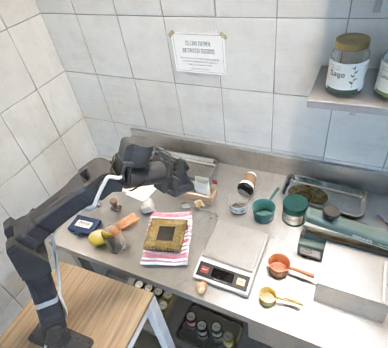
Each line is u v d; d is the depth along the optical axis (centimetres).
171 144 157.1
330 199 127.0
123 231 128.5
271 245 115.3
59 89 157.5
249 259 107.2
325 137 122.1
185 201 136.1
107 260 119.5
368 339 90.0
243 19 107.0
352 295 89.7
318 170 130.6
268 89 119.2
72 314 105.9
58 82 156.3
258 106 125.5
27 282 77.2
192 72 128.2
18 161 145.5
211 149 148.0
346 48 82.6
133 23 125.4
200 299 104.2
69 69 156.3
